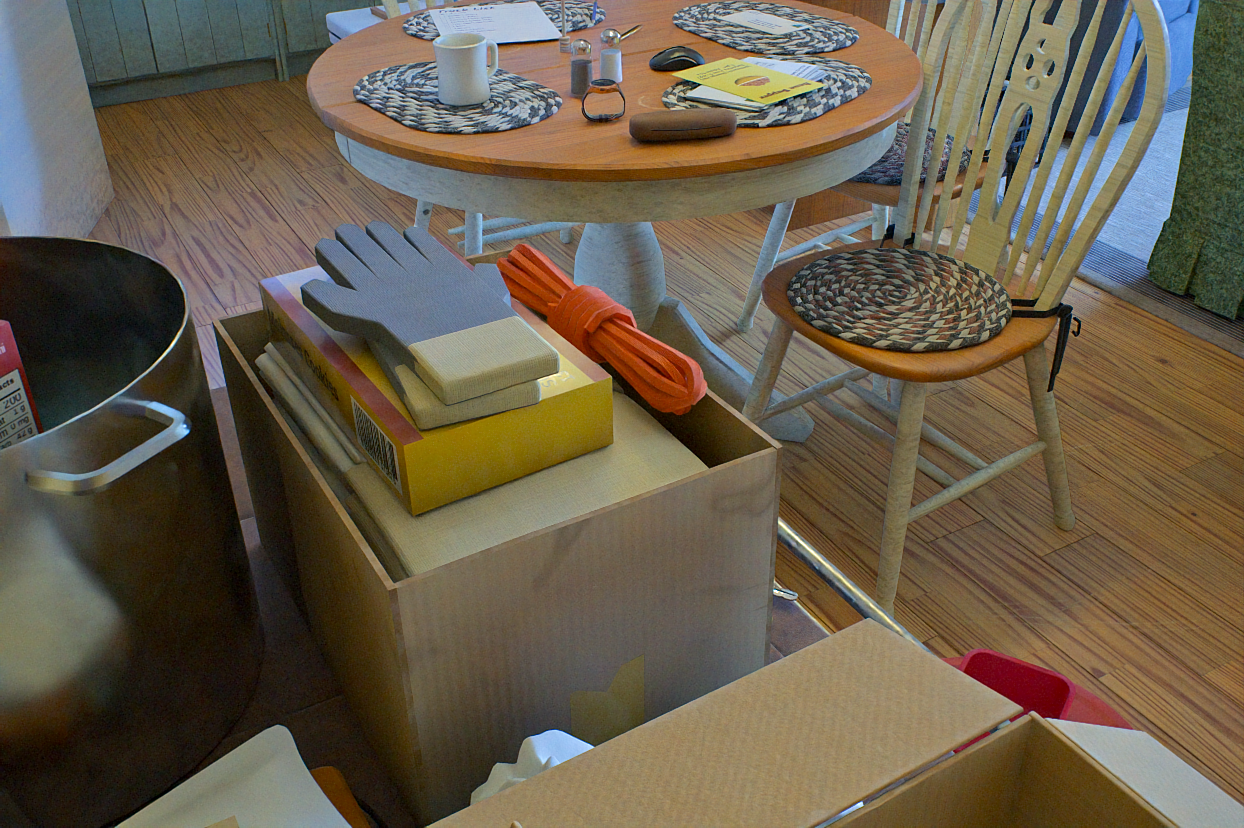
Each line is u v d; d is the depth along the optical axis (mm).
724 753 562
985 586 2077
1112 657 1929
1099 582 2082
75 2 4067
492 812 543
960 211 2089
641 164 1713
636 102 1940
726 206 1809
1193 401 2573
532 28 2298
